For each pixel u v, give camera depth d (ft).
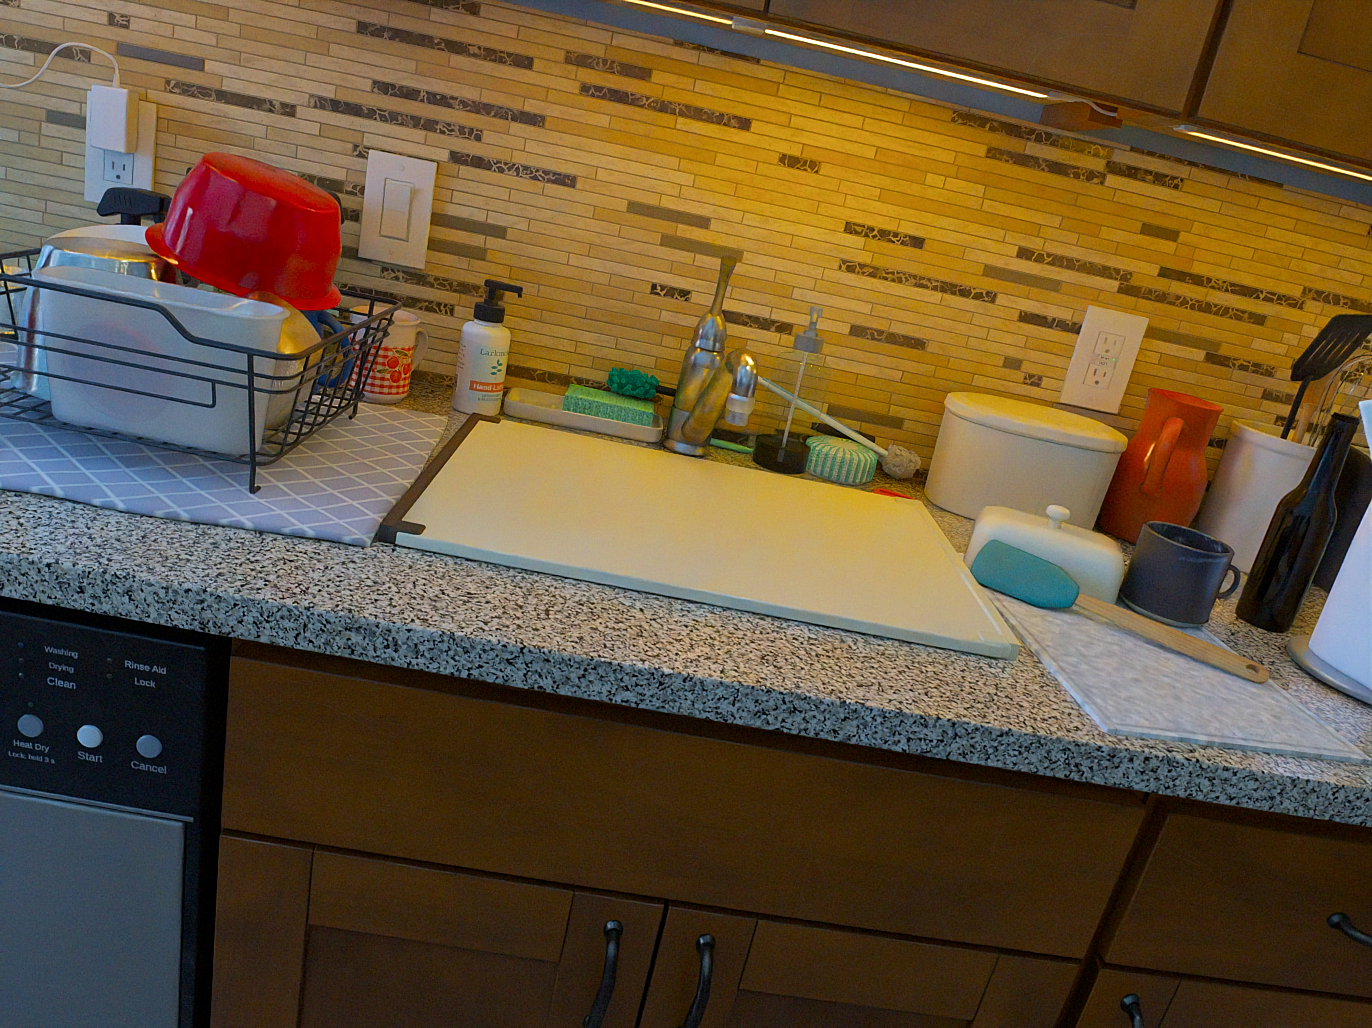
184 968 2.579
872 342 4.110
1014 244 3.997
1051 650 2.776
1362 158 2.909
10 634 2.240
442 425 3.570
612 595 2.560
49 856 2.450
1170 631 2.949
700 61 3.751
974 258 4.009
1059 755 2.338
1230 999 2.688
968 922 2.577
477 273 3.986
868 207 3.936
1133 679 2.700
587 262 3.981
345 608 2.207
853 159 3.876
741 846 2.483
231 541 2.400
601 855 2.483
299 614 2.179
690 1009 2.527
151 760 2.354
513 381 4.130
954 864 2.516
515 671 2.235
